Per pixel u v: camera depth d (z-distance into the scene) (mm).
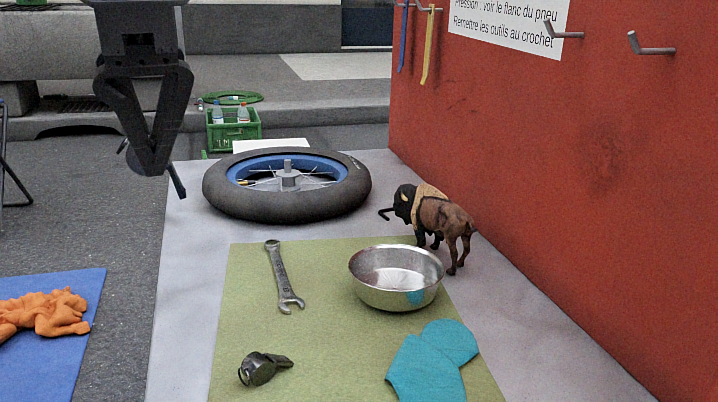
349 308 629
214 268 713
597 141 556
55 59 3207
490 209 784
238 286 667
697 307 456
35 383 1394
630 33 440
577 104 581
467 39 808
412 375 509
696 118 441
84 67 3263
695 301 457
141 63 308
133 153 354
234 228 823
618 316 548
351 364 540
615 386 524
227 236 798
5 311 1594
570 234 611
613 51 524
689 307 464
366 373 528
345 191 857
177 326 597
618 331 550
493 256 759
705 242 443
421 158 1024
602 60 539
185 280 684
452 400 494
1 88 3226
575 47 576
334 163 997
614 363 555
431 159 978
